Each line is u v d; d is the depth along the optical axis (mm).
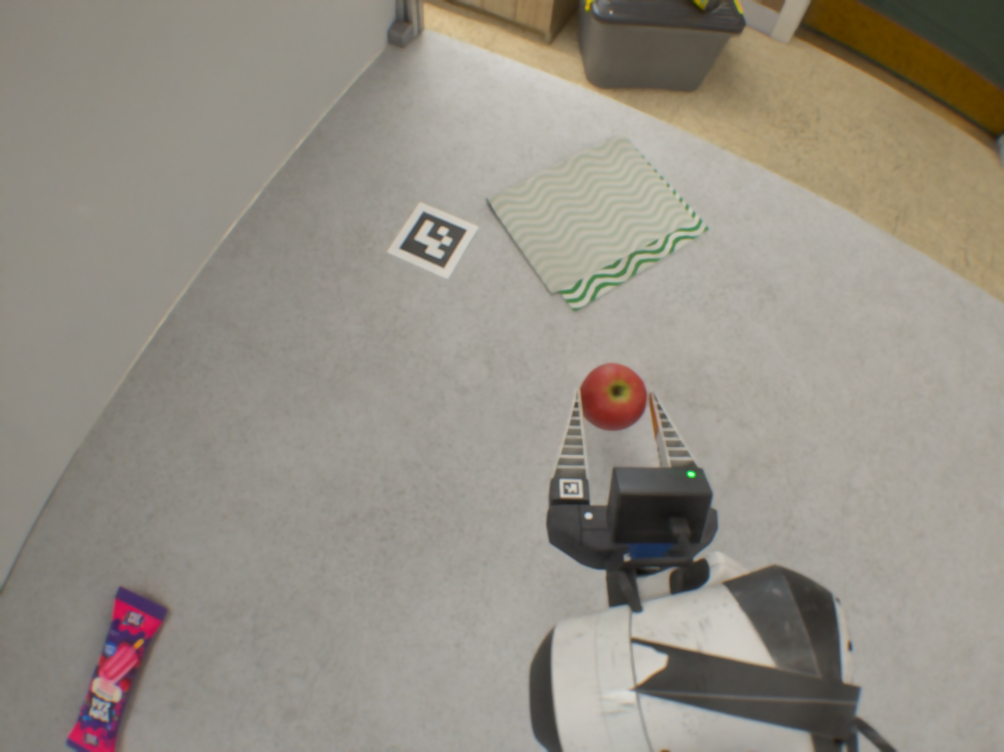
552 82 928
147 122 575
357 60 888
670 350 776
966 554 700
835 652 291
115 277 635
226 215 780
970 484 735
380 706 612
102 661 572
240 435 706
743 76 1948
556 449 723
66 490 665
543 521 693
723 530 699
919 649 655
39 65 415
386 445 713
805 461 734
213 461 692
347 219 817
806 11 2019
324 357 746
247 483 686
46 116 451
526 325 777
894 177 1843
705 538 515
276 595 645
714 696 293
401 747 597
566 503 541
